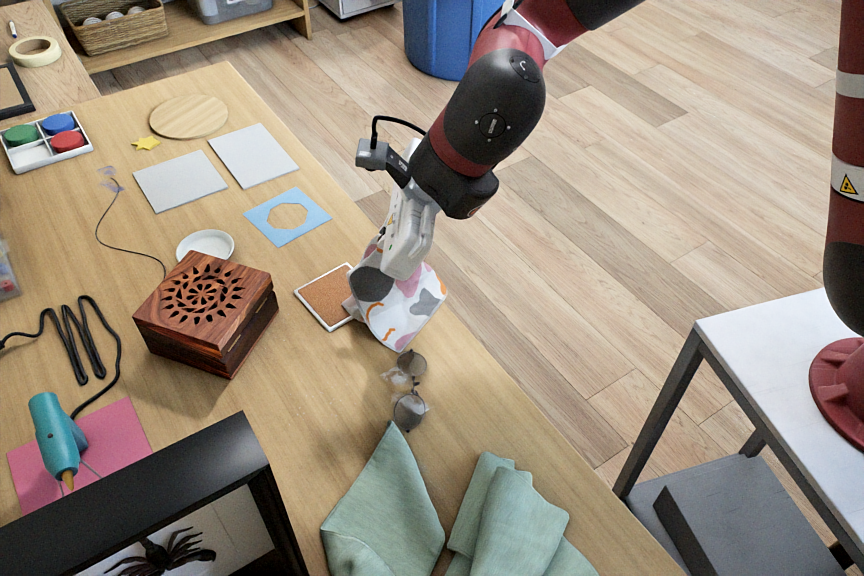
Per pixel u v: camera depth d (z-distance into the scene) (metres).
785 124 2.624
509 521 0.739
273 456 0.833
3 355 0.933
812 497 0.854
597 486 0.811
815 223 2.240
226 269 0.935
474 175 0.749
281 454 0.835
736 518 1.299
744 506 1.315
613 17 0.737
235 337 0.885
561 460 0.833
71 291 1.014
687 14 3.237
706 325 1.003
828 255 0.634
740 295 2.021
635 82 2.824
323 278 1.027
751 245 2.167
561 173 2.409
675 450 1.670
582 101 2.725
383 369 0.923
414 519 0.764
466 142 0.703
